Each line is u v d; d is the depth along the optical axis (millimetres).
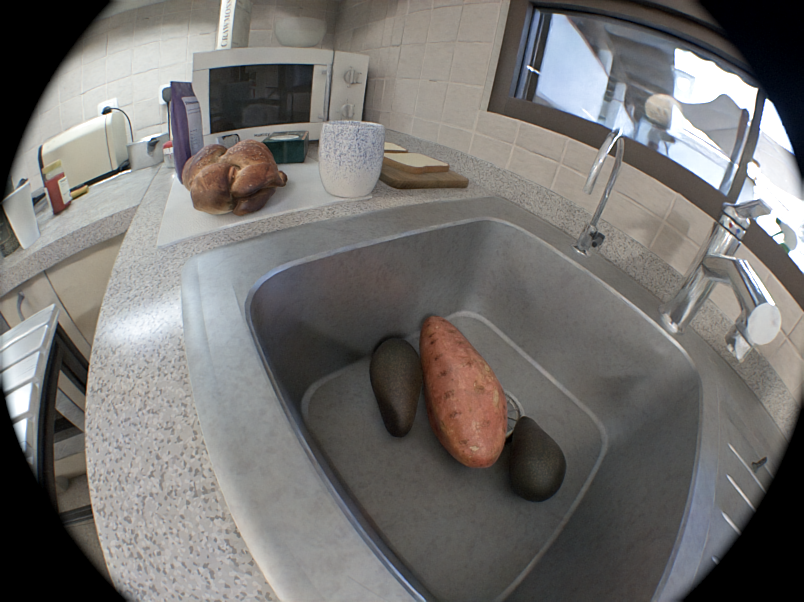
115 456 69
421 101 563
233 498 80
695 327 247
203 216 259
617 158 241
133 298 152
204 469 88
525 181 427
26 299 159
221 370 128
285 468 98
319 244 241
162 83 461
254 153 264
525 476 205
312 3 574
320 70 502
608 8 189
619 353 278
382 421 291
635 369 261
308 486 94
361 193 337
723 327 206
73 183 302
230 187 240
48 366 123
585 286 302
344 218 288
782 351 114
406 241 289
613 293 273
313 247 236
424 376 298
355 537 80
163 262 192
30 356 95
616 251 337
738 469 81
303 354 276
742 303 79
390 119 671
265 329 205
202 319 151
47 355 122
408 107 601
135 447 79
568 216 386
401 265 305
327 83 503
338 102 588
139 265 182
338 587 62
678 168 239
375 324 332
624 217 324
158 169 430
